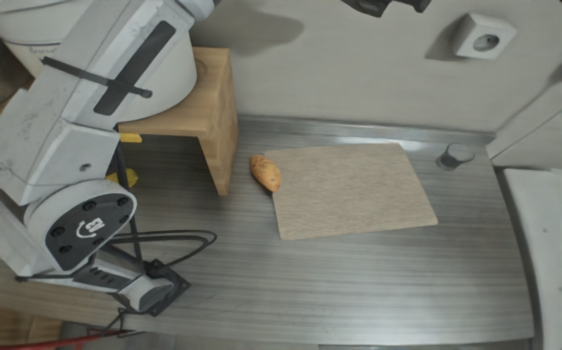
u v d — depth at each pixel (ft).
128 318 1.591
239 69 1.812
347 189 2.082
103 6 0.444
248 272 1.762
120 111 0.527
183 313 1.621
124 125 1.213
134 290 1.144
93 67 0.439
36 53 0.829
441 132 2.215
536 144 2.344
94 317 1.582
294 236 1.883
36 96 0.474
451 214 2.007
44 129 0.457
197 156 2.212
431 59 1.622
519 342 1.790
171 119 1.237
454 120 2.145
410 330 1.595
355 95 1.973
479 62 1.599
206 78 1.384
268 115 2.246
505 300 1.683
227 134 1.758
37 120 0.464
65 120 0.455
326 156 2.234
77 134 0.468
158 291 1.266
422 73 1.733
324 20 1.442
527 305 1.661
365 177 2.141
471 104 1.956
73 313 1.585
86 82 0.446
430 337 1.572
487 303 1.675
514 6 1.220
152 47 0.479
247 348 3.814
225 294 1.688
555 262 1.847
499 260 1.828
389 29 1.459
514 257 1.839
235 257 1.809
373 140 2.345
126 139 1.034
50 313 1.575
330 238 1.893
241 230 1.905
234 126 2.023
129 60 0.464
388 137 2.333
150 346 3.761
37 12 0.691
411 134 2.271
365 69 1.744
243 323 1.604
